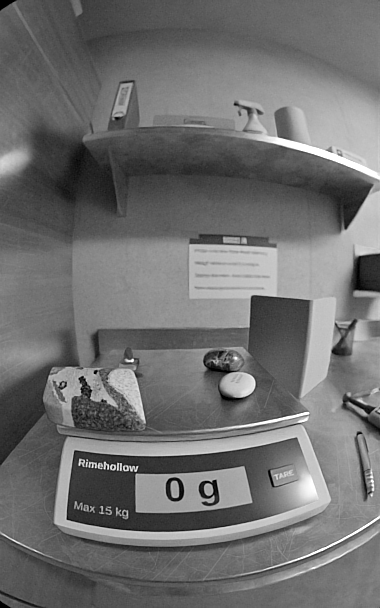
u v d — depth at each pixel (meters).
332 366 0.541
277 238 0.694
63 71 0.257
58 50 0.177
